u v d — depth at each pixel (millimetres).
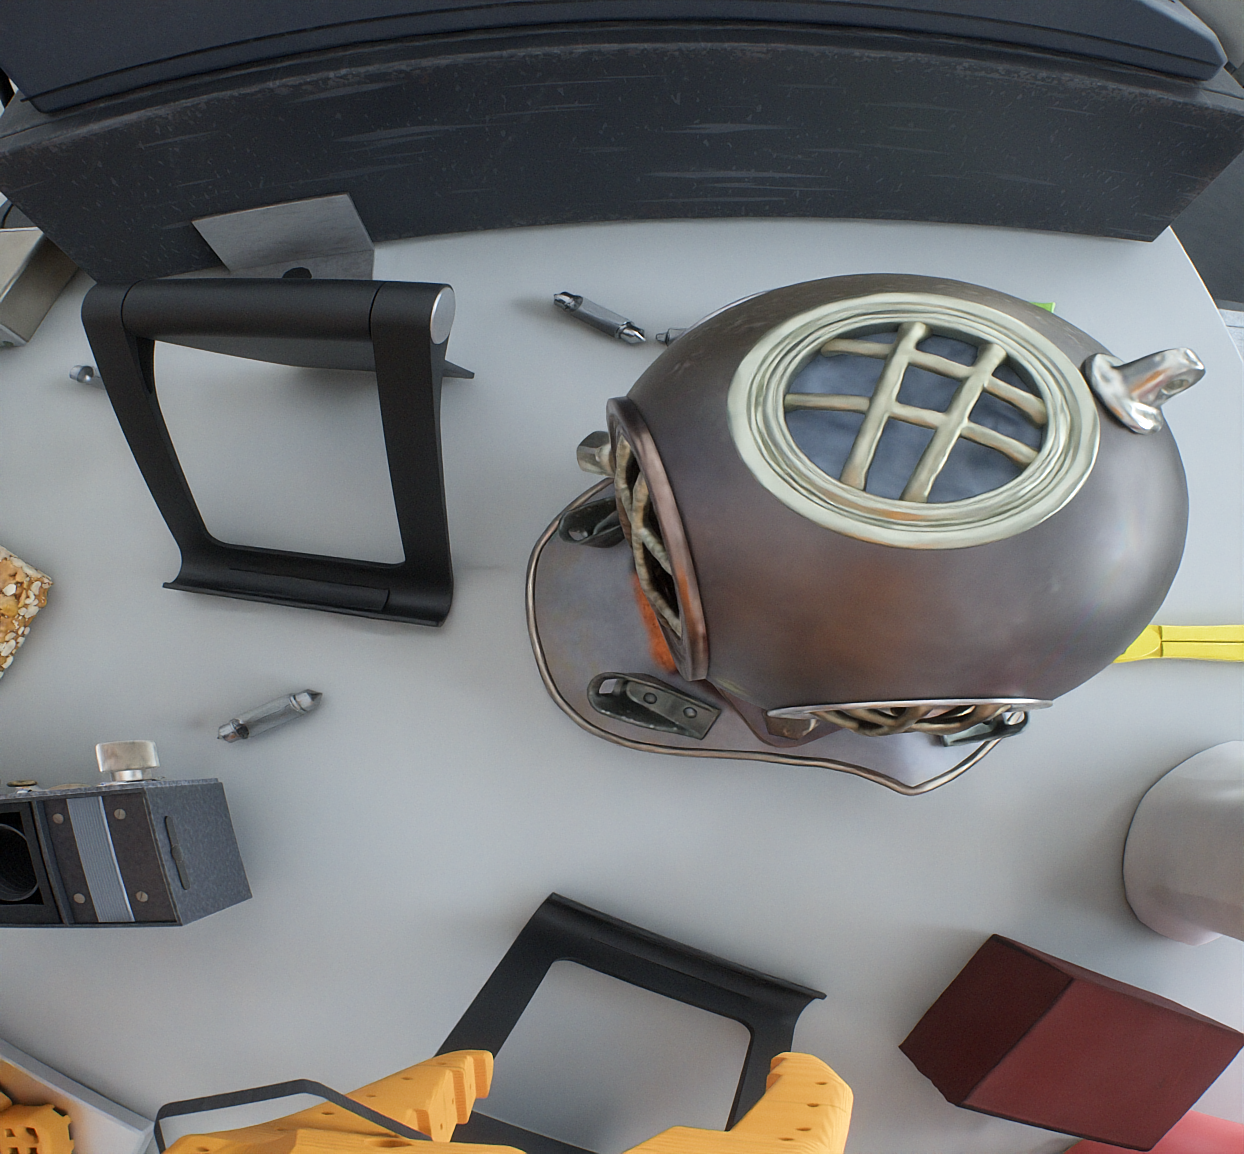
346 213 233
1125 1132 155
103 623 236
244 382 252
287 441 247
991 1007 185
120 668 234
